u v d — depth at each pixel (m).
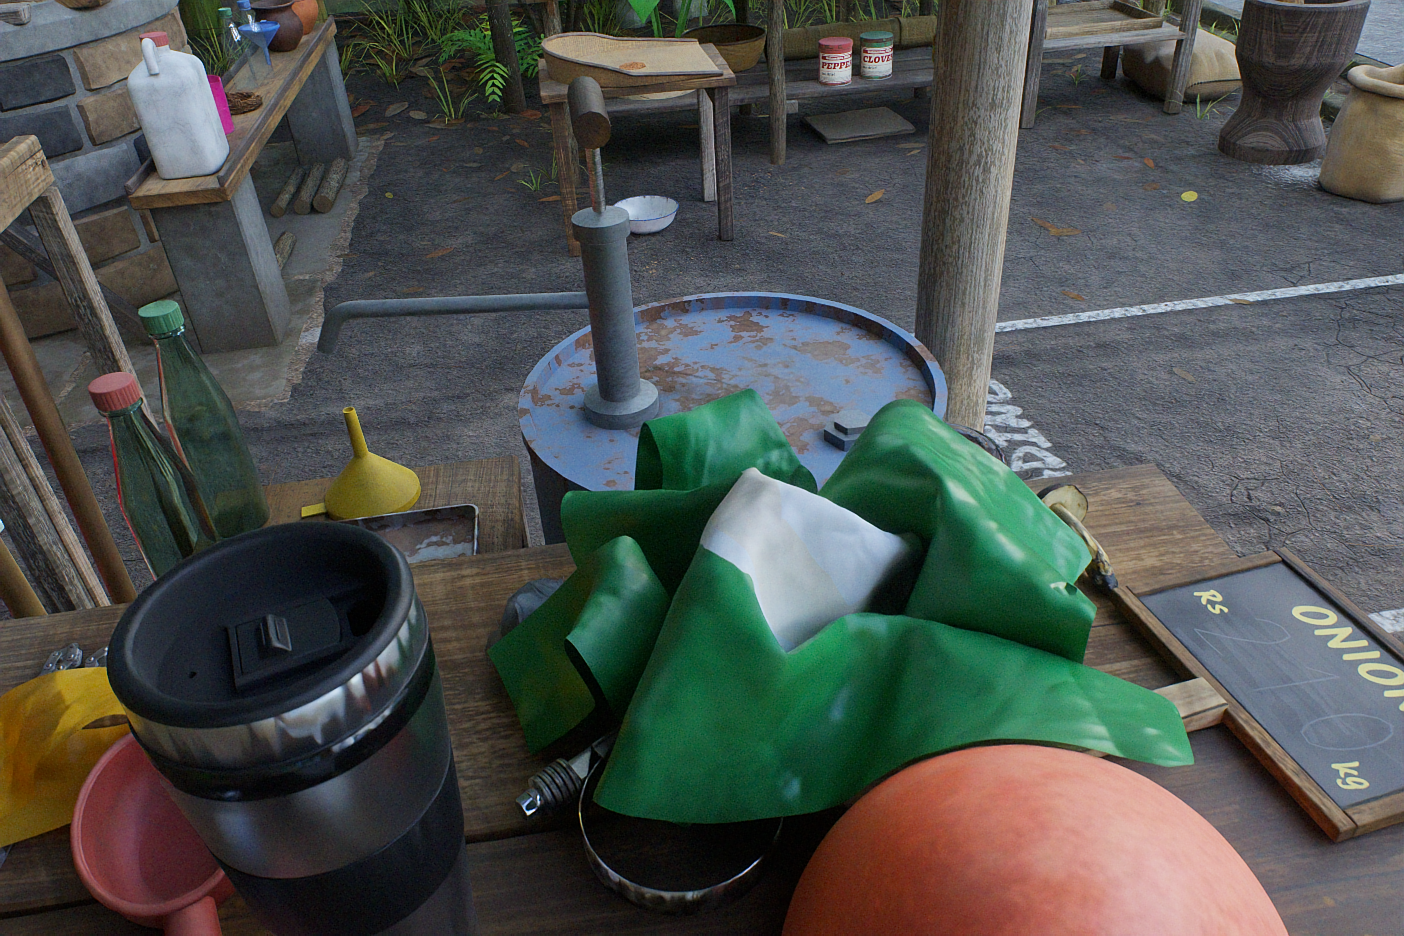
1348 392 2.185
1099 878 0.257
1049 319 2.521
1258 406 2.159
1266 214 2.975
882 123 3.790
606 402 0.824
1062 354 2.379
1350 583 1.712
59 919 0.413
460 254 3.040
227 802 0.278
